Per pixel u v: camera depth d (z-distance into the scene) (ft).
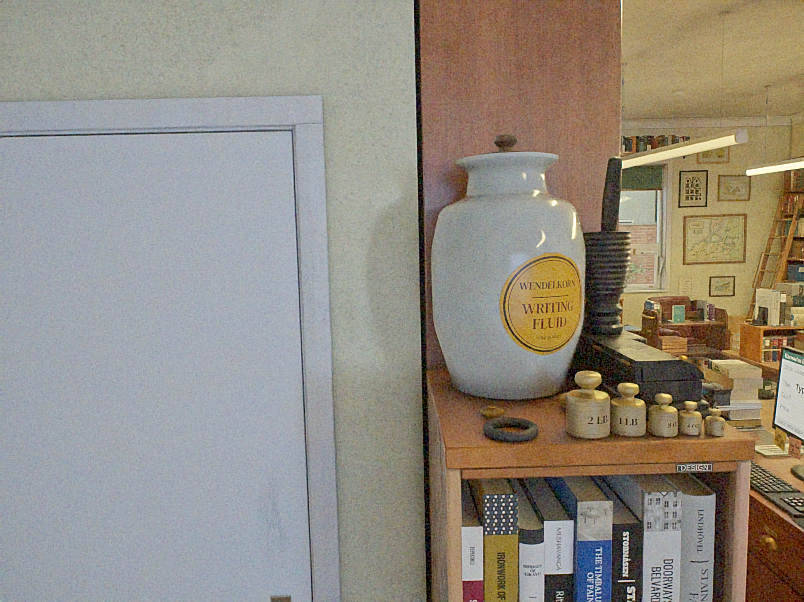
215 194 3.517
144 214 3.523
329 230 3.544
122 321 3.588
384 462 3.701
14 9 3.383
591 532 2.327
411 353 3.631
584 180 3.505
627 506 2.510
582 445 2.234
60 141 3.471
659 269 29.515
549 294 2.689
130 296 3.573
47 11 3.387
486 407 2.657
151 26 3.405
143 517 3.721
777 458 6.889
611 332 3.219
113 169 3.493
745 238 29.079
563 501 2.517
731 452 2.246
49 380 3.619
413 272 3.579
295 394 3.653
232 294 3.582
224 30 3.414
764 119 28.413
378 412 3.667
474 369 2.840
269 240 3.551
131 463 3.683
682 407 2.509
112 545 3.737
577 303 2.805
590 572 2.345
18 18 3.389
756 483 6.089
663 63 19.202
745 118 28.306
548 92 3.448
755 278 27.701
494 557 2.355
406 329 3.615
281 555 3.762
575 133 3.475
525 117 3.461
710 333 20.926
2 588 3.755
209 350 3.616
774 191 28.947
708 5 14.446
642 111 26.475
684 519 2.367
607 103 3.460
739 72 20.491
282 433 3.678
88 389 3.629
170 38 3.413
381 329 3.612
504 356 2.745
